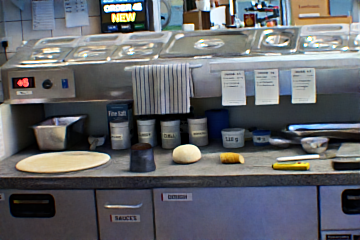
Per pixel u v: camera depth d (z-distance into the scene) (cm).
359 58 293.2
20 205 293.8
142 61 309.9
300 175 267.5
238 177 271.6
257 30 327.8
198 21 741.8
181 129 334.4
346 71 296.0
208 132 334.0
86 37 338.9
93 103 353.6
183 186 275.6
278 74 300.9
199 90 307.5
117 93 313.7
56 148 325.9
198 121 318.0
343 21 508.9
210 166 285.3
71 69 315.4
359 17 515.7
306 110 336.6
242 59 302.6
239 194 275.0
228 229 277.6
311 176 266.9
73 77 315.8
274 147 309.2
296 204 271.8
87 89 315.8
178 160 291.2
